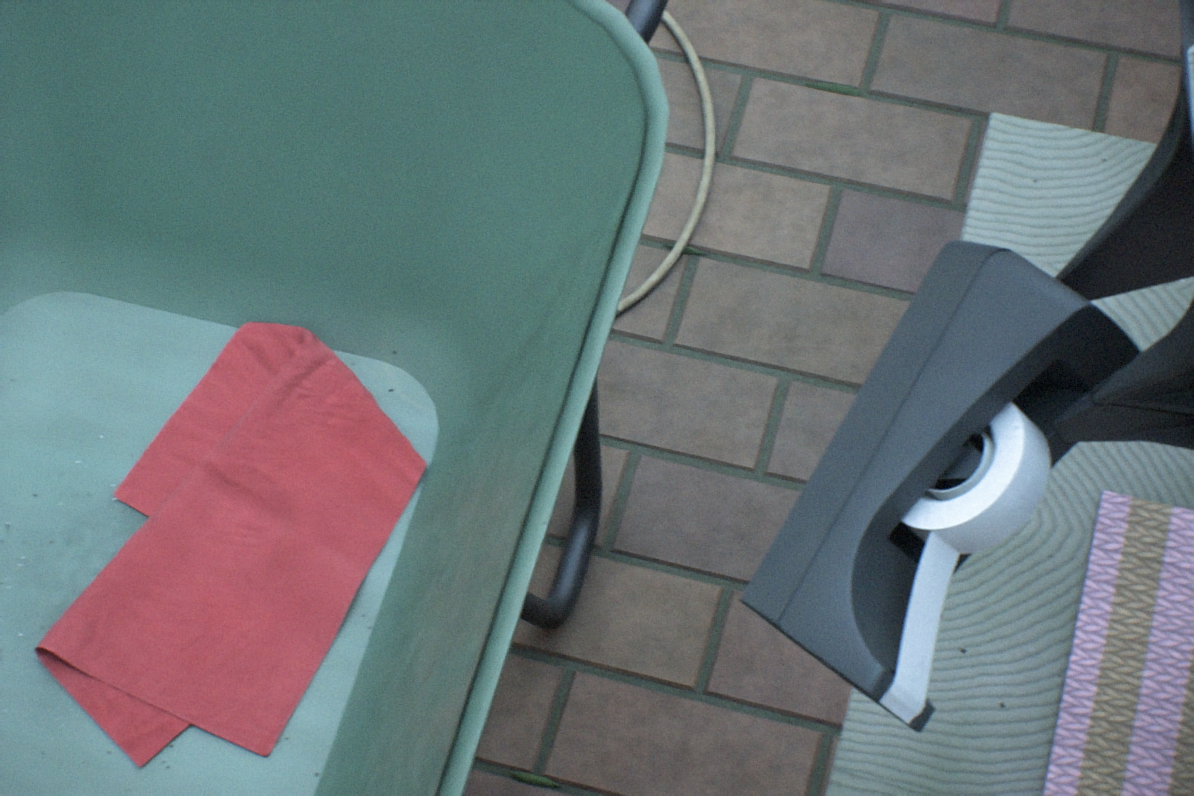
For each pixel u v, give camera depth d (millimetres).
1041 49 2209
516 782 1888
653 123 1496
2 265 1745
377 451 1658
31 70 1696
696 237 2133
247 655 1590
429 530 1610
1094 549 1028
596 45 1545
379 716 1532
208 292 1727
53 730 1576
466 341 1673
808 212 2138
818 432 2026
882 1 2250
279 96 1651
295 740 1561
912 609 813
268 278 1716
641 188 1472
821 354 2064
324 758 1553
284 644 1592
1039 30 2220
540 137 1593
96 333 1730
